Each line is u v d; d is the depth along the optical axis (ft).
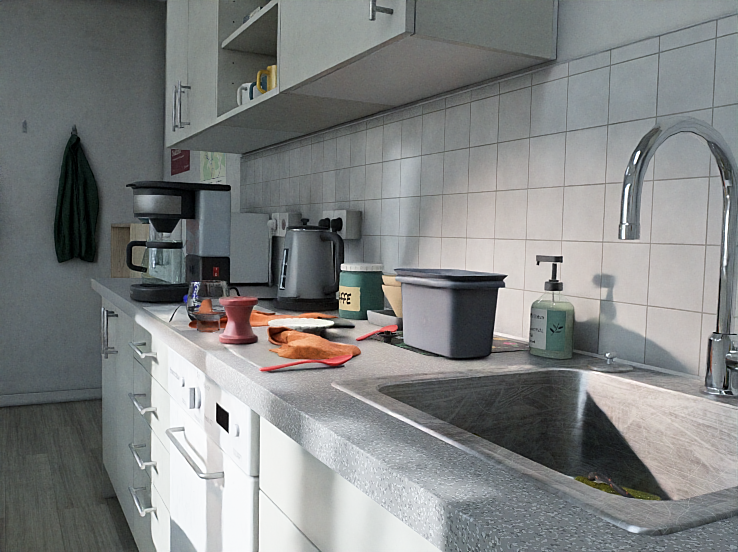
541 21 4.171
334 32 4.552
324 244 6.000
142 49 14.652
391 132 6.028
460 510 1.697
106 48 14.322
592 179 3.962
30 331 14.027
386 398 2.809
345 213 6.483
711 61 3.277
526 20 4.118
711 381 2.991
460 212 5.122
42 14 13.725
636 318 3.691
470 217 5.012
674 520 1.628
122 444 7.639
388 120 6.074
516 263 4.563
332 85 5.152
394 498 1.970
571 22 4.135
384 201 6.151
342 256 5.841
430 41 3.912
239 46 6.992
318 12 4.782
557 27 4.241
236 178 10.201
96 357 14.652
